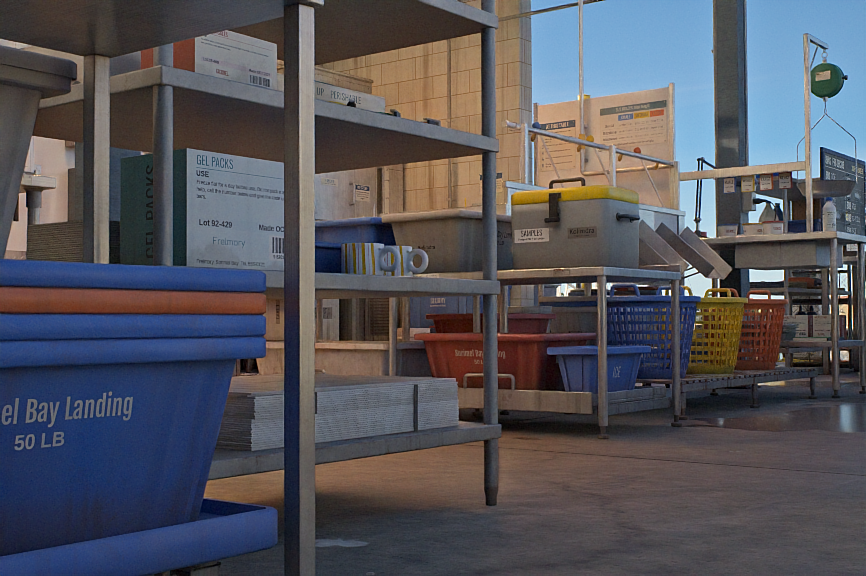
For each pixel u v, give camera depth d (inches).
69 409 49.65
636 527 88.14
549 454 137.35
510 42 383.86
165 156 71.36
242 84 76.45
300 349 58.52
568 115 274.92
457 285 95.09
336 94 100.28
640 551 78.89
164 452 54.43
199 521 53.38
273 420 81.08
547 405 160.40
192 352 53.40
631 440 153.14
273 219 80.62
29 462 48.45
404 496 104.58
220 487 110.95
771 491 106.44
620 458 132.93
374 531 87.03
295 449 58.49
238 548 54.85
